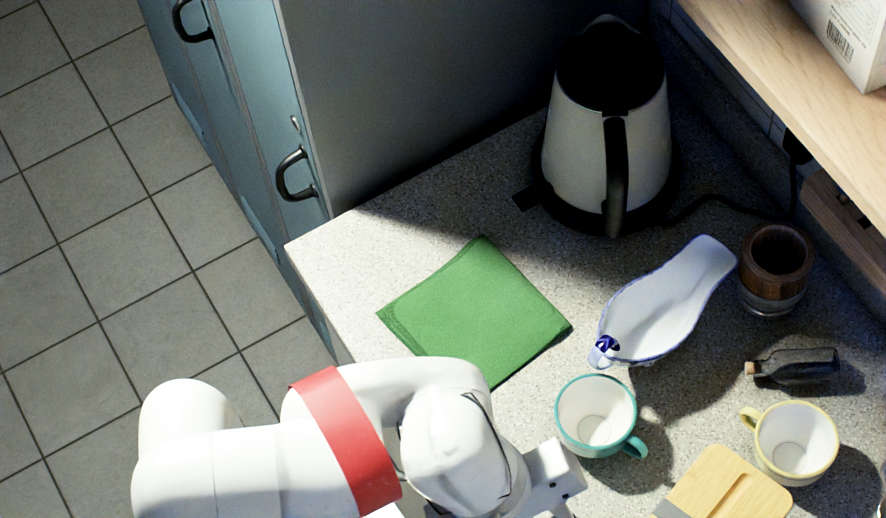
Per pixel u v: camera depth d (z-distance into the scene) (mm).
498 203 1775
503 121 1861
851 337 1653
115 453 2615
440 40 1657
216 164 2801
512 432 1623
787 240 1636
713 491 1472
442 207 1777
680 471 1586
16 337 2749
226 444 1164
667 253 1724
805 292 1686
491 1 1652
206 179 2902
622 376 1648
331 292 1728
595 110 1578
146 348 2719
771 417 1565
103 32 3112
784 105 1194
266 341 2710
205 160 2926
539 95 1860
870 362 1636
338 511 1164
